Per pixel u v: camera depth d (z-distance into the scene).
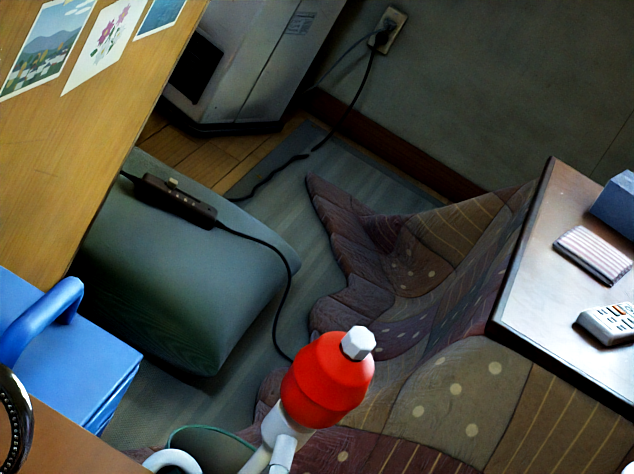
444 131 3.343
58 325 1.497
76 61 1.491
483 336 1.895
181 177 2.442
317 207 2.929
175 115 2.962
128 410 2.035
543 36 3.235
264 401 2.194
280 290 2.568
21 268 1.789
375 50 3.328
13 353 1.341
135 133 1.946
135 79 1.770
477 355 1.878
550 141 3.294
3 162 1.458
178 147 2.871
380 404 1.879
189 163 2.833
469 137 3.334
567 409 1.866
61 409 1.380
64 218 1.848
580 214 2.404
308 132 3.282
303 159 3.133
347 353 1.292
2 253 1.662
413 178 3.380
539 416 1.871
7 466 0.490
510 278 2.017
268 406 2.188
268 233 2.434
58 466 0.626
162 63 1.855
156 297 2.108
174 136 2.906
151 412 2.059
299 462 1.854
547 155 3.304
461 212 2.695
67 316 1.494
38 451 0.628
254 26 2.883
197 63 2.941
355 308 2.608
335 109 3.380
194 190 2.419
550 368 1.868
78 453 0.640
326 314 2.533
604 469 1.872
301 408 1.320
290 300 2.555
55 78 1.457
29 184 1.598
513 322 1.893
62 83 1.490
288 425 1.354
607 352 1.966
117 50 1.612
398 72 3.330
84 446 0.646
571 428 1.869
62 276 2.044
